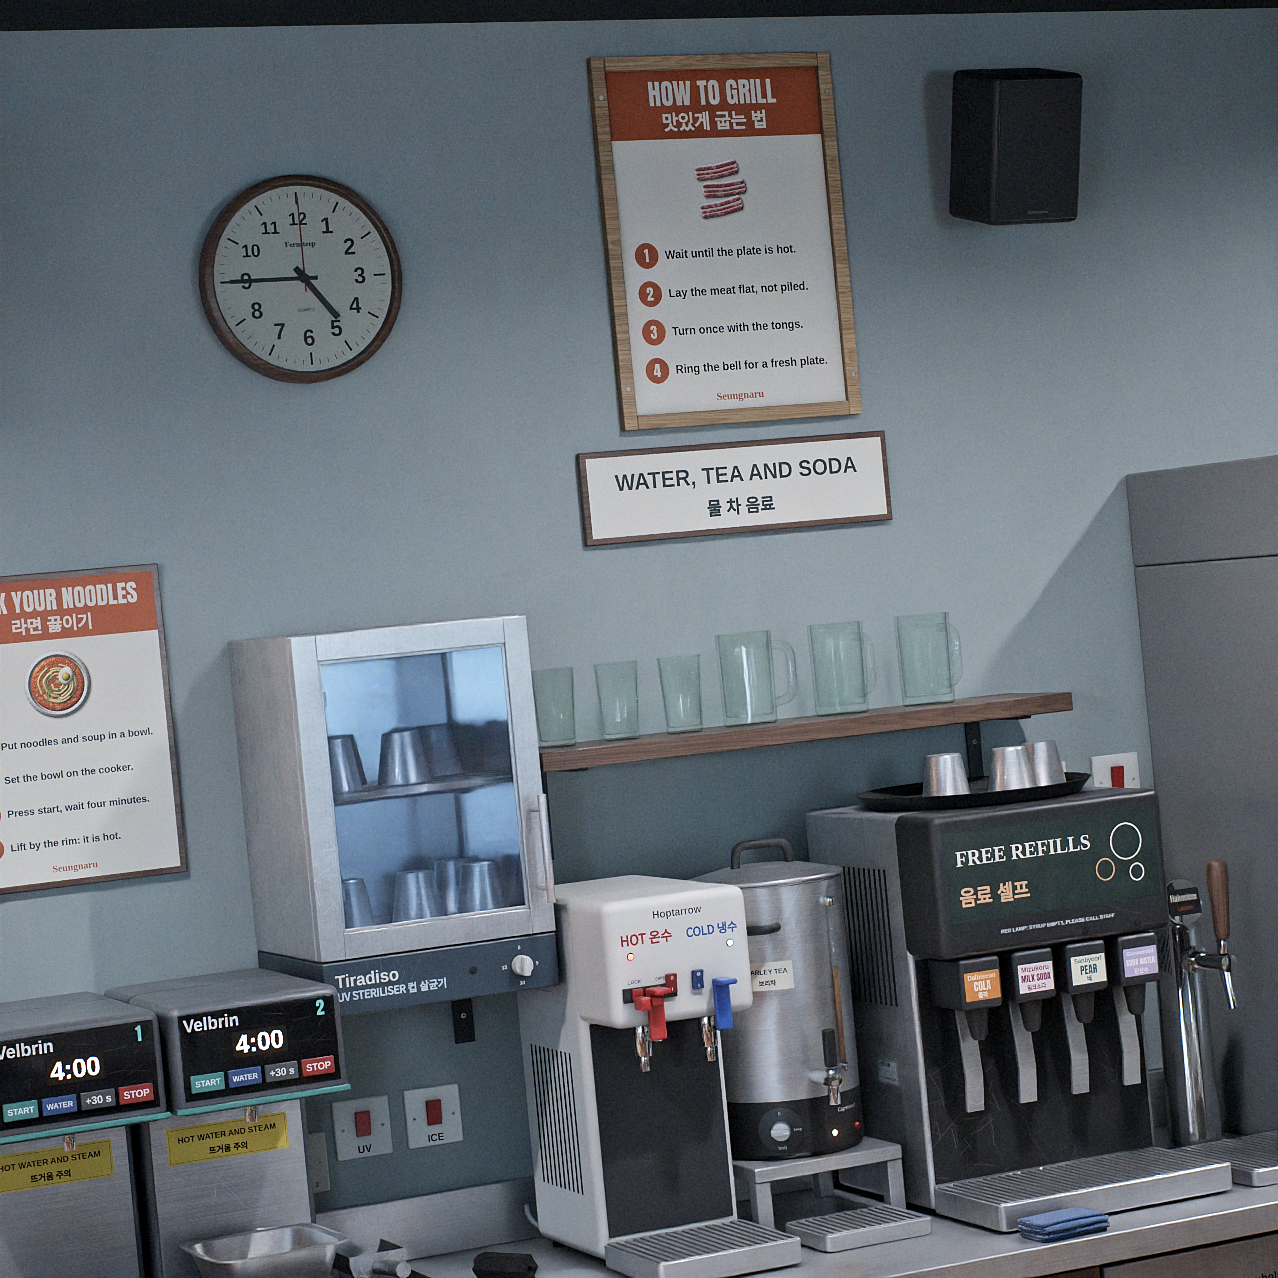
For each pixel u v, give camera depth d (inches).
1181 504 204.61
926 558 204.67
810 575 201.43
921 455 204.73
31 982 181.59
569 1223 185.12
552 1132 186.23
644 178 197.37
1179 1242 180.20
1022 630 207.28
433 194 192.27
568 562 195.05
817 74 201.91
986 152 199.77
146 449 184.99
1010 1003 188.07
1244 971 202.94
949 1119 188.02
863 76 203.81
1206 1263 181.83
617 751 187.33
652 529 196.66
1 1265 171.48
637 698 196.60
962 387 206.02
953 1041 188.25
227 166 187.32
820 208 202.04
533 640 194.03
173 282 185.87
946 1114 187.95
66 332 183.34
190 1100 167.89
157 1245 174.97
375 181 190.85
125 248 184.82
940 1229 183.80
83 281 183.81
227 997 169.74
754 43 200.87
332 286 188.35
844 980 189.02
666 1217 182.54
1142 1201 183.91
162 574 185.17
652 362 197.26
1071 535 208.89
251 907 186.72
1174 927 198.21
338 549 189.36
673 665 197.60
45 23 183.34
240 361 186.97
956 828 184.31
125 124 185.01
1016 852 185.78
